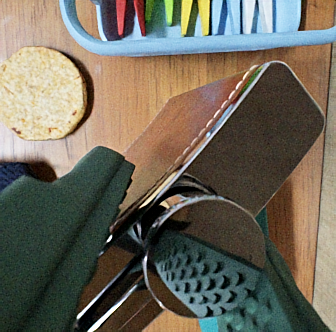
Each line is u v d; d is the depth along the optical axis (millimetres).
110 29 225
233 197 73
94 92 238
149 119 244
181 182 70
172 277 56
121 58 235
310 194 261
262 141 73
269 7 220
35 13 227
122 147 247
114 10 226
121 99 240
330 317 256
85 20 229
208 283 57
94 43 152
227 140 71
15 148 243
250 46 161
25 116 228
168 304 56
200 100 104
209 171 71
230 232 57
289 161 75
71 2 152
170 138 102
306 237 268
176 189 70
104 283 69
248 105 71
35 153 244
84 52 233
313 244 269
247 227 57
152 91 240
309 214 264
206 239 56
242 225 57
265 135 72
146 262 54
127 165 72
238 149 72
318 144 254
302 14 236
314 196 262
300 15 216
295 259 271
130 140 246
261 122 72
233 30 225
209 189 71
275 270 63
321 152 255
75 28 151
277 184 75
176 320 275
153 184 76
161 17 229
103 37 212
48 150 244
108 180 57
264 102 71
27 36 229
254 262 59
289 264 271
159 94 241
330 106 250
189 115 103
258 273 59
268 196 75
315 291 280
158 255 55
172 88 241
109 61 235
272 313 52
